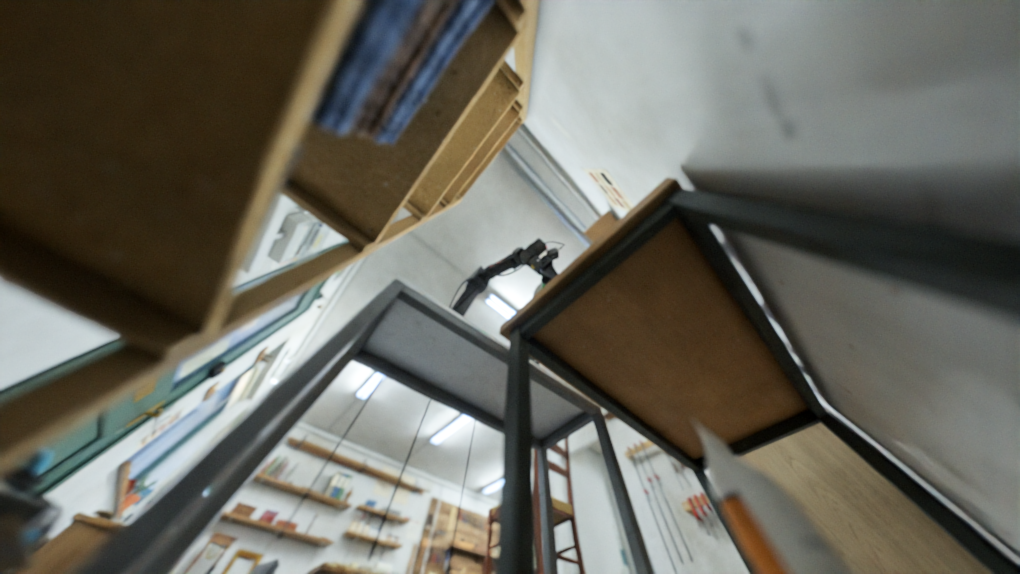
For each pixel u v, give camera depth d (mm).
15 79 164
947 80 143
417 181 553
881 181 215
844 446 810
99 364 222
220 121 181
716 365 743
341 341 408
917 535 621
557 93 736
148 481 2003
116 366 229
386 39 239
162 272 241
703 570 1745
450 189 1228
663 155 506
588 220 2299
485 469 4501
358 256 579
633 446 2679
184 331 266
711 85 288
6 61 159
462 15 311
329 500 3308
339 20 161
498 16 422
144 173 197
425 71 338
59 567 1051
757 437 912
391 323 685
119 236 222
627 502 609
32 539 362
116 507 1571
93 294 234
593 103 588
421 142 514
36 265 218
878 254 194
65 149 187
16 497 357
